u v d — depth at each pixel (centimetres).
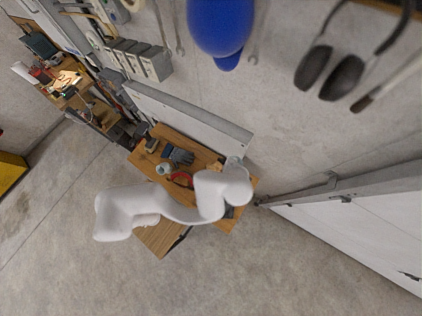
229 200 31.0
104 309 120.9
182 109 73.8
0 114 159.8
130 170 186.2
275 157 71.4
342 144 40.1
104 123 195.5
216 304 121.4
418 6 13.0
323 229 105.0
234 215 75.6
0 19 122.6
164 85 74.2
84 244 148.4
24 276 133.1
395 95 22.7
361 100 23.5
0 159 158.7
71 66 114.0
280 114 46.8
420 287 81.7
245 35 27.6
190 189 85.0
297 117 43.3
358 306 109.8
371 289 114.3
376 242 67.3
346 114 32.3
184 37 41.3
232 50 30.5
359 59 19.0
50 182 184.6
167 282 131.4
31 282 130.6
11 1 87.9
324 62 20.9
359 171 43.7
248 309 117.9
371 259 95.9
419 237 42.1
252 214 156.4
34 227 157.6
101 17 44.5
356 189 40.3
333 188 50.1
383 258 79.7
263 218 153.7
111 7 38.7
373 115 28.2
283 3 22.4
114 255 143.2
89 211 165.0
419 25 14.9
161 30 36.8
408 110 23.0
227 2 21.0
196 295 125.5
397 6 14.2
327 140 42.7
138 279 132.9
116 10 39.3
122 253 144.1
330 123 37.3
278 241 142.5
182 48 38.6
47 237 152.1
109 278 133.3
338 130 37.3
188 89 65.5
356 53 22.0
